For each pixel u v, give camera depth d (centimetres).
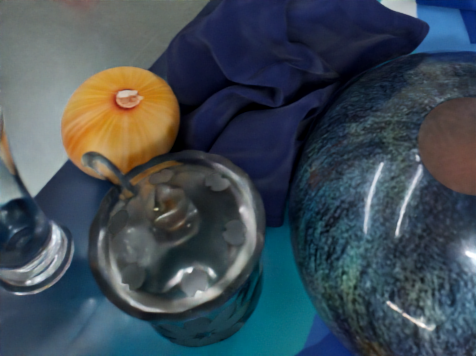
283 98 50.6
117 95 49.8
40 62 60.1
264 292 47.6
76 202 51.9
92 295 47.7
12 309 47.2
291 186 47.5
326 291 42.1
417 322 39.2
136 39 61.4
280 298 47.4
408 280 39.5
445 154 41.4
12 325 46.6
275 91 52.0
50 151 54.7
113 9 63.6
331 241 42.2
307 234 43.7
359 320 40.7
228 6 50.4
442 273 39.0
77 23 62.7
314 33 50.4
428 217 39.8
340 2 49.9
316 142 47.1
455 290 38.8
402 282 39.6
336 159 44.4
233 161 47.0
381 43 54.9
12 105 57.4
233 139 49.8
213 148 49.8
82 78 59.0
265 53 51.1
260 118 50.4
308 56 50.4
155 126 50.8
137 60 60.0
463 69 46.8
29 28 62.4
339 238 41.9
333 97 51.4
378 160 42.3
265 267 48.7
